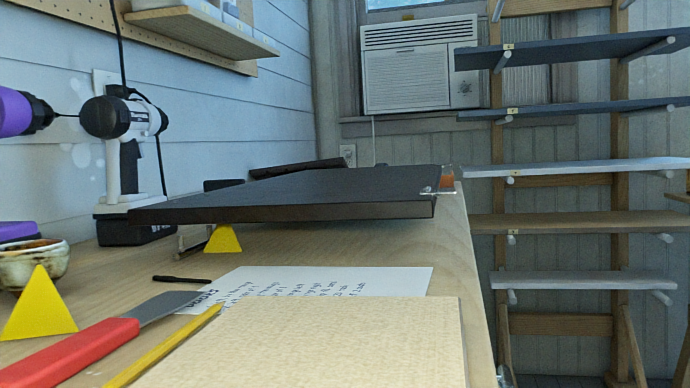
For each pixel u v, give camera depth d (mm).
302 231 758
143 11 864
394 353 256
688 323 1857
